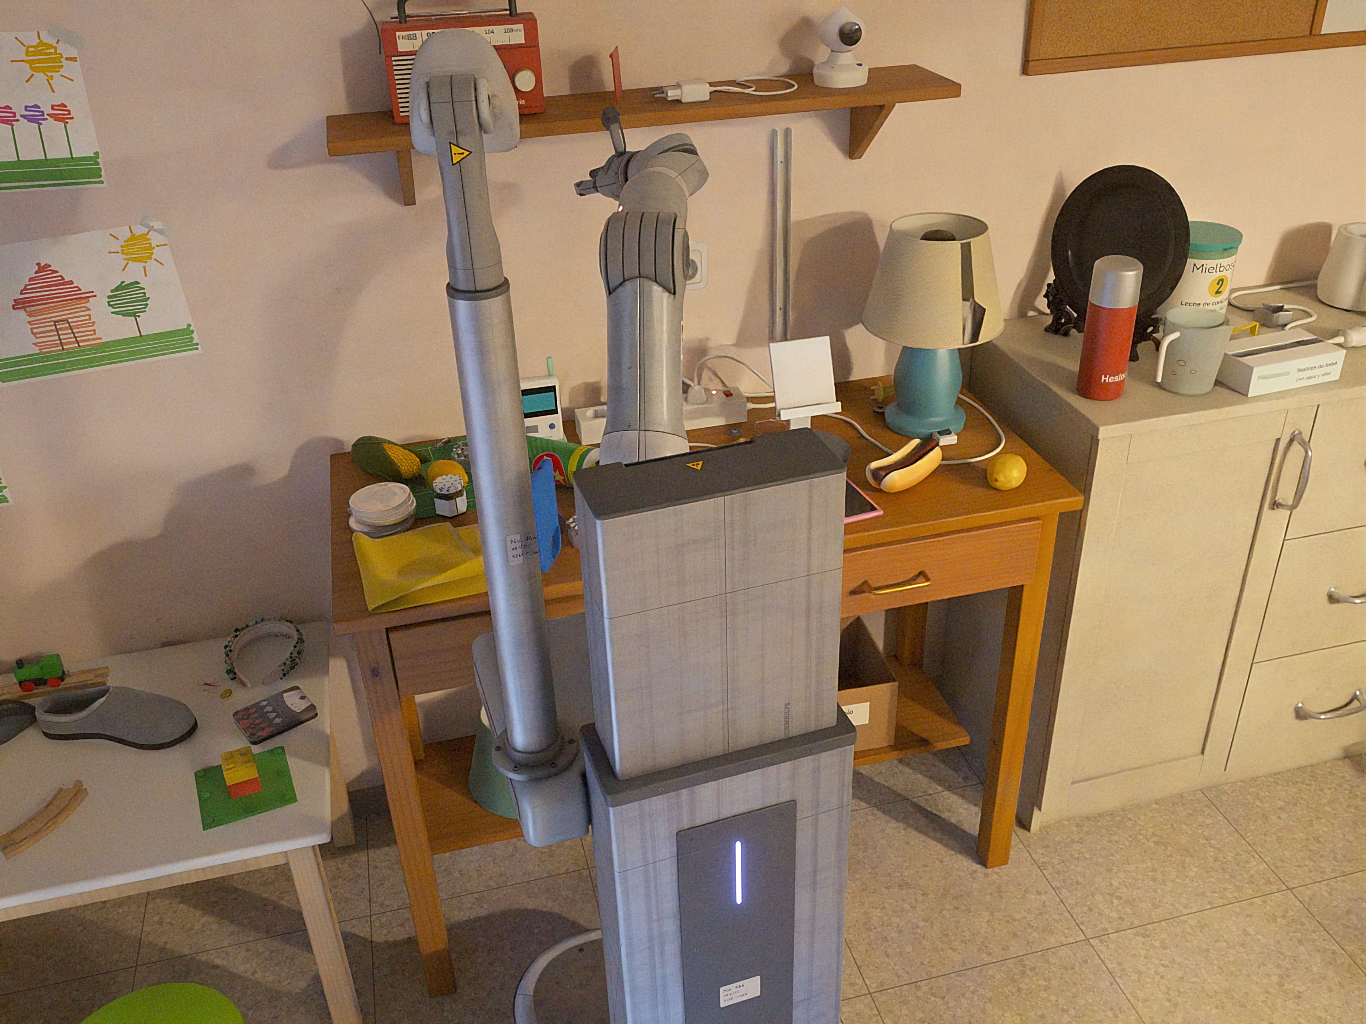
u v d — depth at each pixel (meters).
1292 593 2.138
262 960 2.116
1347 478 2.034
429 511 1.837
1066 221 2.106
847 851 1.267
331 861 2.309
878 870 2.245
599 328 2.032
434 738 2.362
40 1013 2.037
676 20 1.822
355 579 1.688
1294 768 2.436
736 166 1.955
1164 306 2.149
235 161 1.763
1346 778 2.409
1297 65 2.119
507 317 1.011
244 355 1.904
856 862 2.263
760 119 1.927
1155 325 1.994
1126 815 2.343
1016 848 2.280
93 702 1.941
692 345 2.090
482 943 2.132
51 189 1.720
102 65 1.662
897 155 2.015
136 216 1.766
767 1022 1.358
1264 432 1.939
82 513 1.964
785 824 1.212
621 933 1.217
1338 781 2.402
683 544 1.030
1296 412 1.935
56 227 1.746
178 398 1.911
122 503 1.972
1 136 1.672
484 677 1.385
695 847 1.186
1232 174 2.193
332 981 1.897
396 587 1.622
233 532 2.046
